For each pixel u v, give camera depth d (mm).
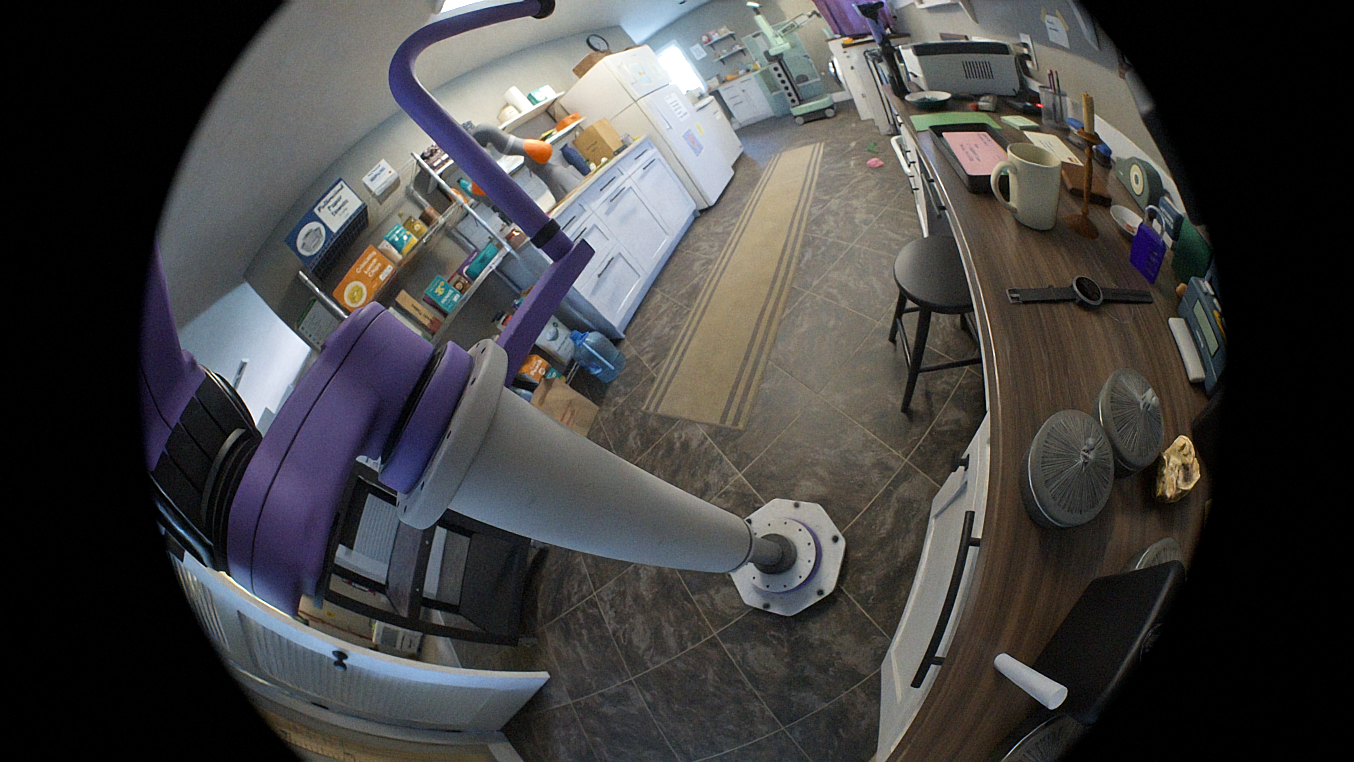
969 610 113
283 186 470
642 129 2087
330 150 689
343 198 786
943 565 330
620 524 272
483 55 1250
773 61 2388
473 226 1710
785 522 803
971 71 331
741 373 1361
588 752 572
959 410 745
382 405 131
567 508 229
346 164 883
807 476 951
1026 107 231
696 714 600
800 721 460
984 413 681
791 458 1020
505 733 701
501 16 185
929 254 621
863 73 1499
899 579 602
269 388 1237
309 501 60
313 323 938
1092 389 105
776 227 1878
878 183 1575
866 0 834
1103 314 106
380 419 131
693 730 559
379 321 139
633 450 1460
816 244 1573
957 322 882
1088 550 58
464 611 1146
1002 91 308
